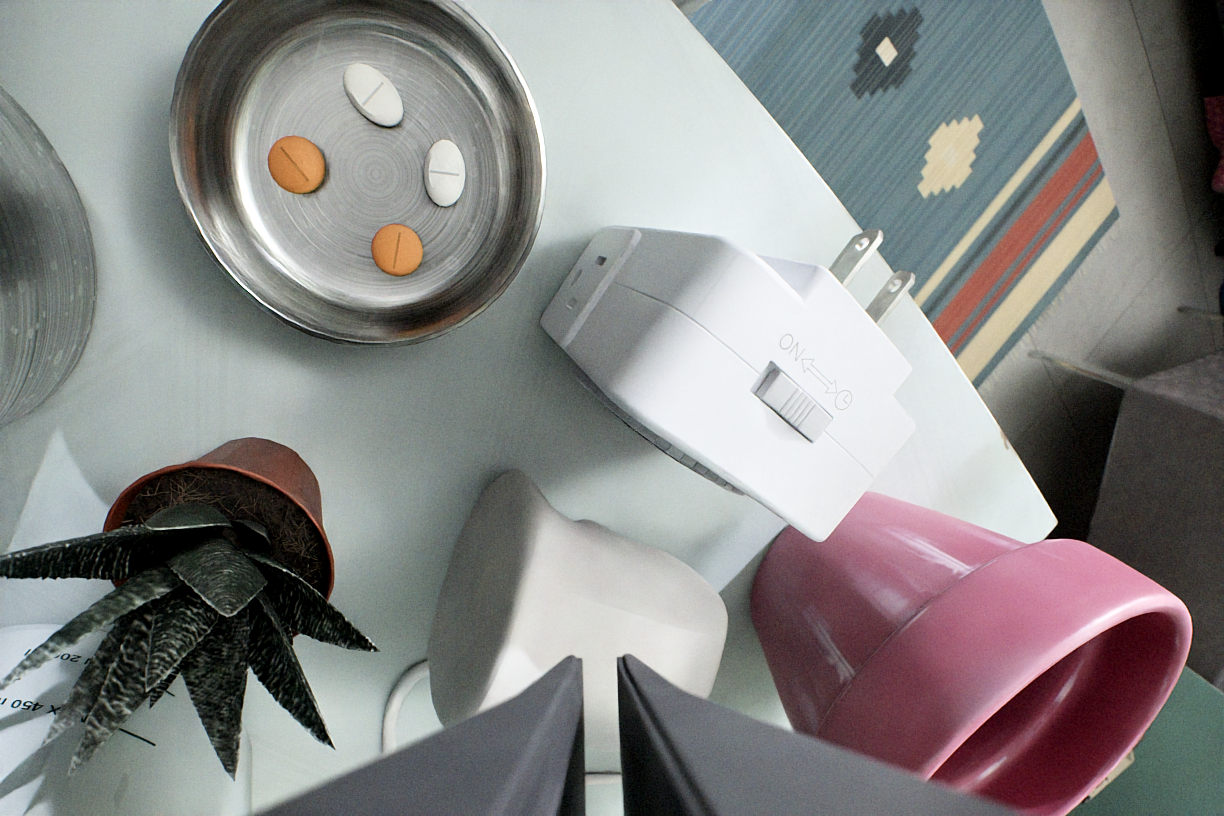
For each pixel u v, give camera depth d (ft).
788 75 2.739
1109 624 0.439
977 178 3.407
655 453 0.673
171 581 0.351
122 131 0.346
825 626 0.634
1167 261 4.370
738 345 0.327
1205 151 3.849
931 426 0.794
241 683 0.360
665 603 0.569
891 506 0.726
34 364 0.334
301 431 0.522
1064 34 3.015
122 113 0.340
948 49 2.882
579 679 0.267
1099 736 0.694
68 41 0.303
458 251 0.481
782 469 0.387
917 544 0.621
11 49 0.291
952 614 0.494
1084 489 5.718
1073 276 4.126
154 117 0.350
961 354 4.173
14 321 0.294
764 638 0.783
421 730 0.780
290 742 0.713
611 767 0.966
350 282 0.463
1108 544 4.273
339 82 0.379
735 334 0.323
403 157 0.425
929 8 2.721
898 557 0.616
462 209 0.463
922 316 0.689
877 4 2.643
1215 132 3.279
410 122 0.412
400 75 0.391
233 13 0.295
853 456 0.402
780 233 0.575
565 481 0.653
